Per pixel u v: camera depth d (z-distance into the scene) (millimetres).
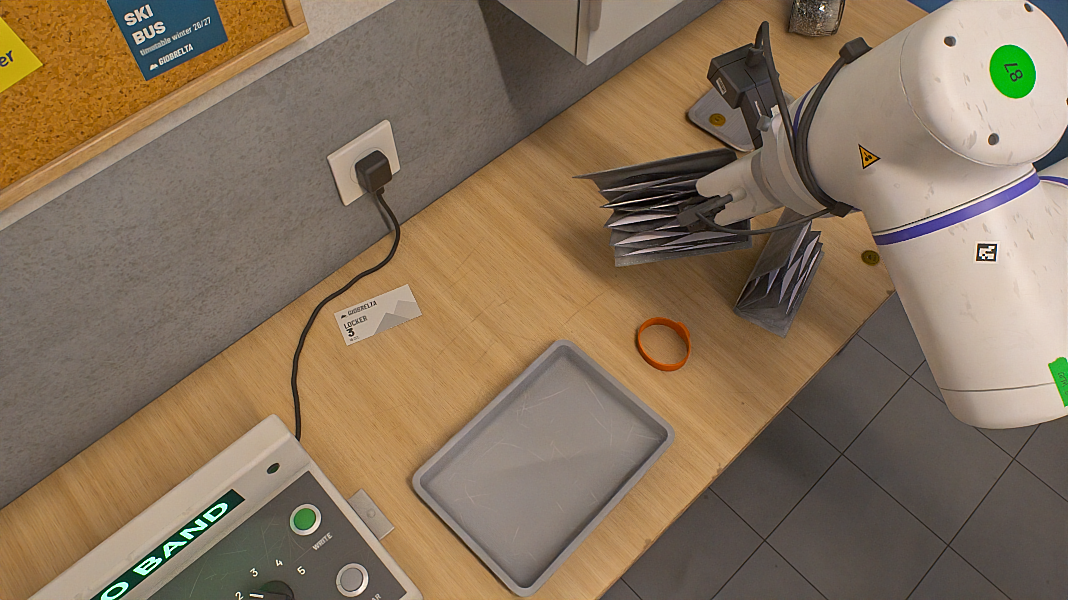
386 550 804
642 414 859
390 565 758
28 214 616
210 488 710
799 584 1659
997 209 427
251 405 886
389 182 938
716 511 1740
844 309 951
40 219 627
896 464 1795
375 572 751
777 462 1798
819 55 1179
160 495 832
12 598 776
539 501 826
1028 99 396
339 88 773
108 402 837
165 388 893
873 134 442
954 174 423
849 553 1692
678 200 791
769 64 528
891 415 1857
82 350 758
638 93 1136
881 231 478
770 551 1695
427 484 831
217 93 672
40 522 816
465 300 957
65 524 815
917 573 1669
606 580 789
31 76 526
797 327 939
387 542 808
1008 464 1794
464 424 875
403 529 815
